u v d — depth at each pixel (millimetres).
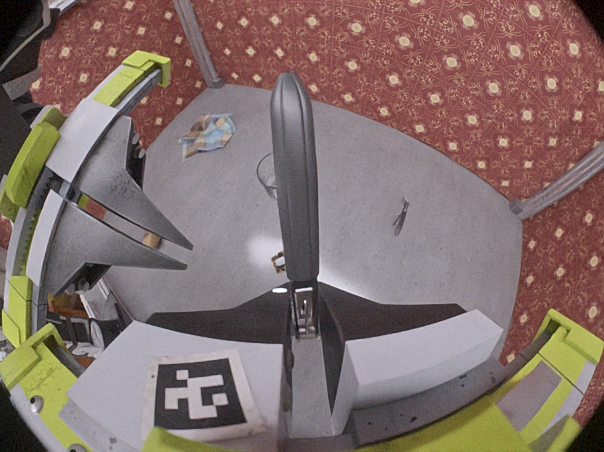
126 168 56
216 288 373
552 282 198
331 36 336
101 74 232
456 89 296
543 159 236
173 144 529
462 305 332
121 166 53
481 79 234
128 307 350
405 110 436
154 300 361
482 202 418
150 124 503
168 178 480
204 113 523
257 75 554
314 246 50
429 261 374
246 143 503
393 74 361
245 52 467
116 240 51
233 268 387
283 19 326
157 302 359
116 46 216
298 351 326
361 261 384
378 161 466
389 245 392
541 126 189
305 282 57
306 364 316
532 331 201
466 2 110
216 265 390
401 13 212
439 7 156
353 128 508
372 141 490
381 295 358
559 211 224
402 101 415
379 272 374
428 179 445
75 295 647
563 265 176
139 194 59
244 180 460
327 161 469
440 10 160
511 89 193
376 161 466
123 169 54
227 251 400
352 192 437
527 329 221
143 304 356
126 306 351
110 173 50
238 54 484
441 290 350
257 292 370
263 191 447
